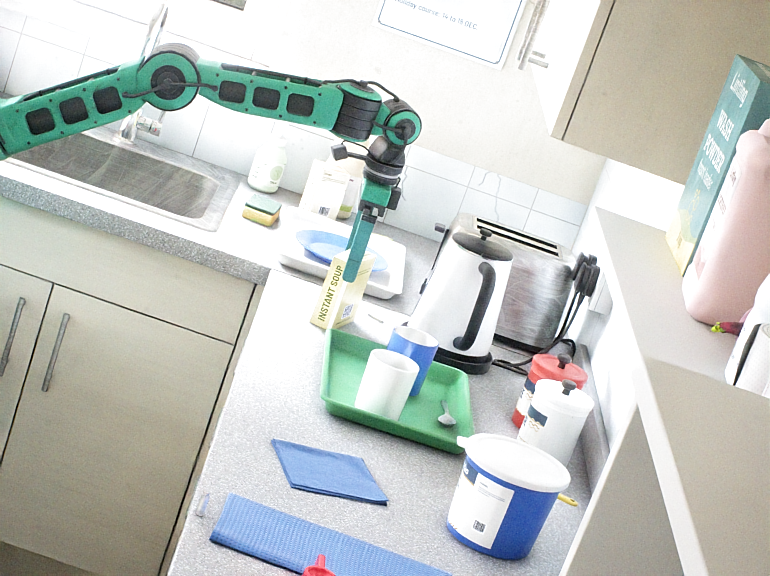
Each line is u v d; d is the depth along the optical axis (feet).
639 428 3.772
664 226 10.585
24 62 13.382
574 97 8.542
